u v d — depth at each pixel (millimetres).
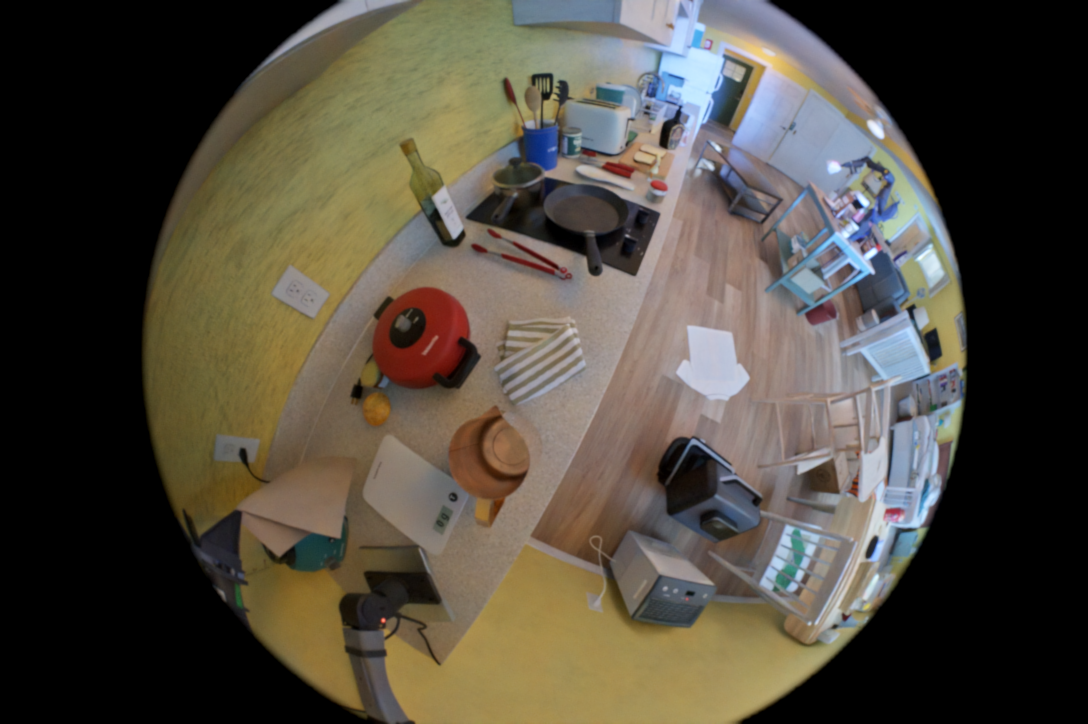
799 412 1193
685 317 1463
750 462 1115
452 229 480
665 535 1011
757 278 1599
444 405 403
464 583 287
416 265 521
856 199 610
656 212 566
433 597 253
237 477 169
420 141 344
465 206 580
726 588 820
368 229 366
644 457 1177
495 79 362
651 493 1105
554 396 407
